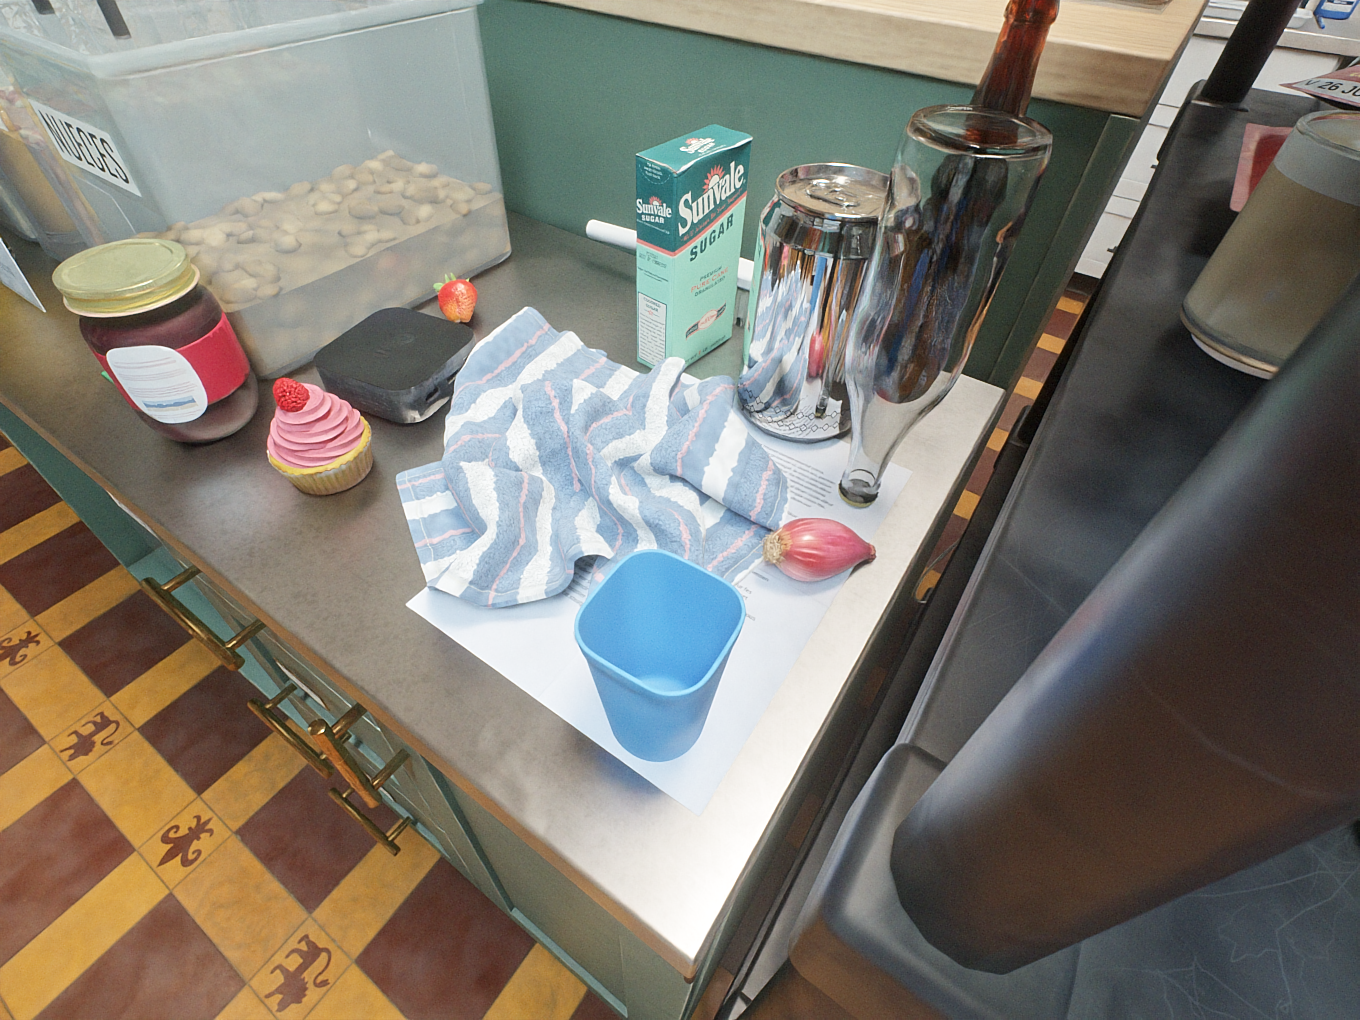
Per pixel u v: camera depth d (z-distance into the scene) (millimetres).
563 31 626
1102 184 456
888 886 160
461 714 355
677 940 287
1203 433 290
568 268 701
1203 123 605
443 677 369
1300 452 62
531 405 446
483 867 732
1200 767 79
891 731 656
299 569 417
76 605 1366
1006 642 212
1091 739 91
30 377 543
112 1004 921
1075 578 232
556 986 952
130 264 425
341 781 1139
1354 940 158
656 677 369
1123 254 414
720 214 508
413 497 458
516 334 550
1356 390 57
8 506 1546
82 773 1134
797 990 259
